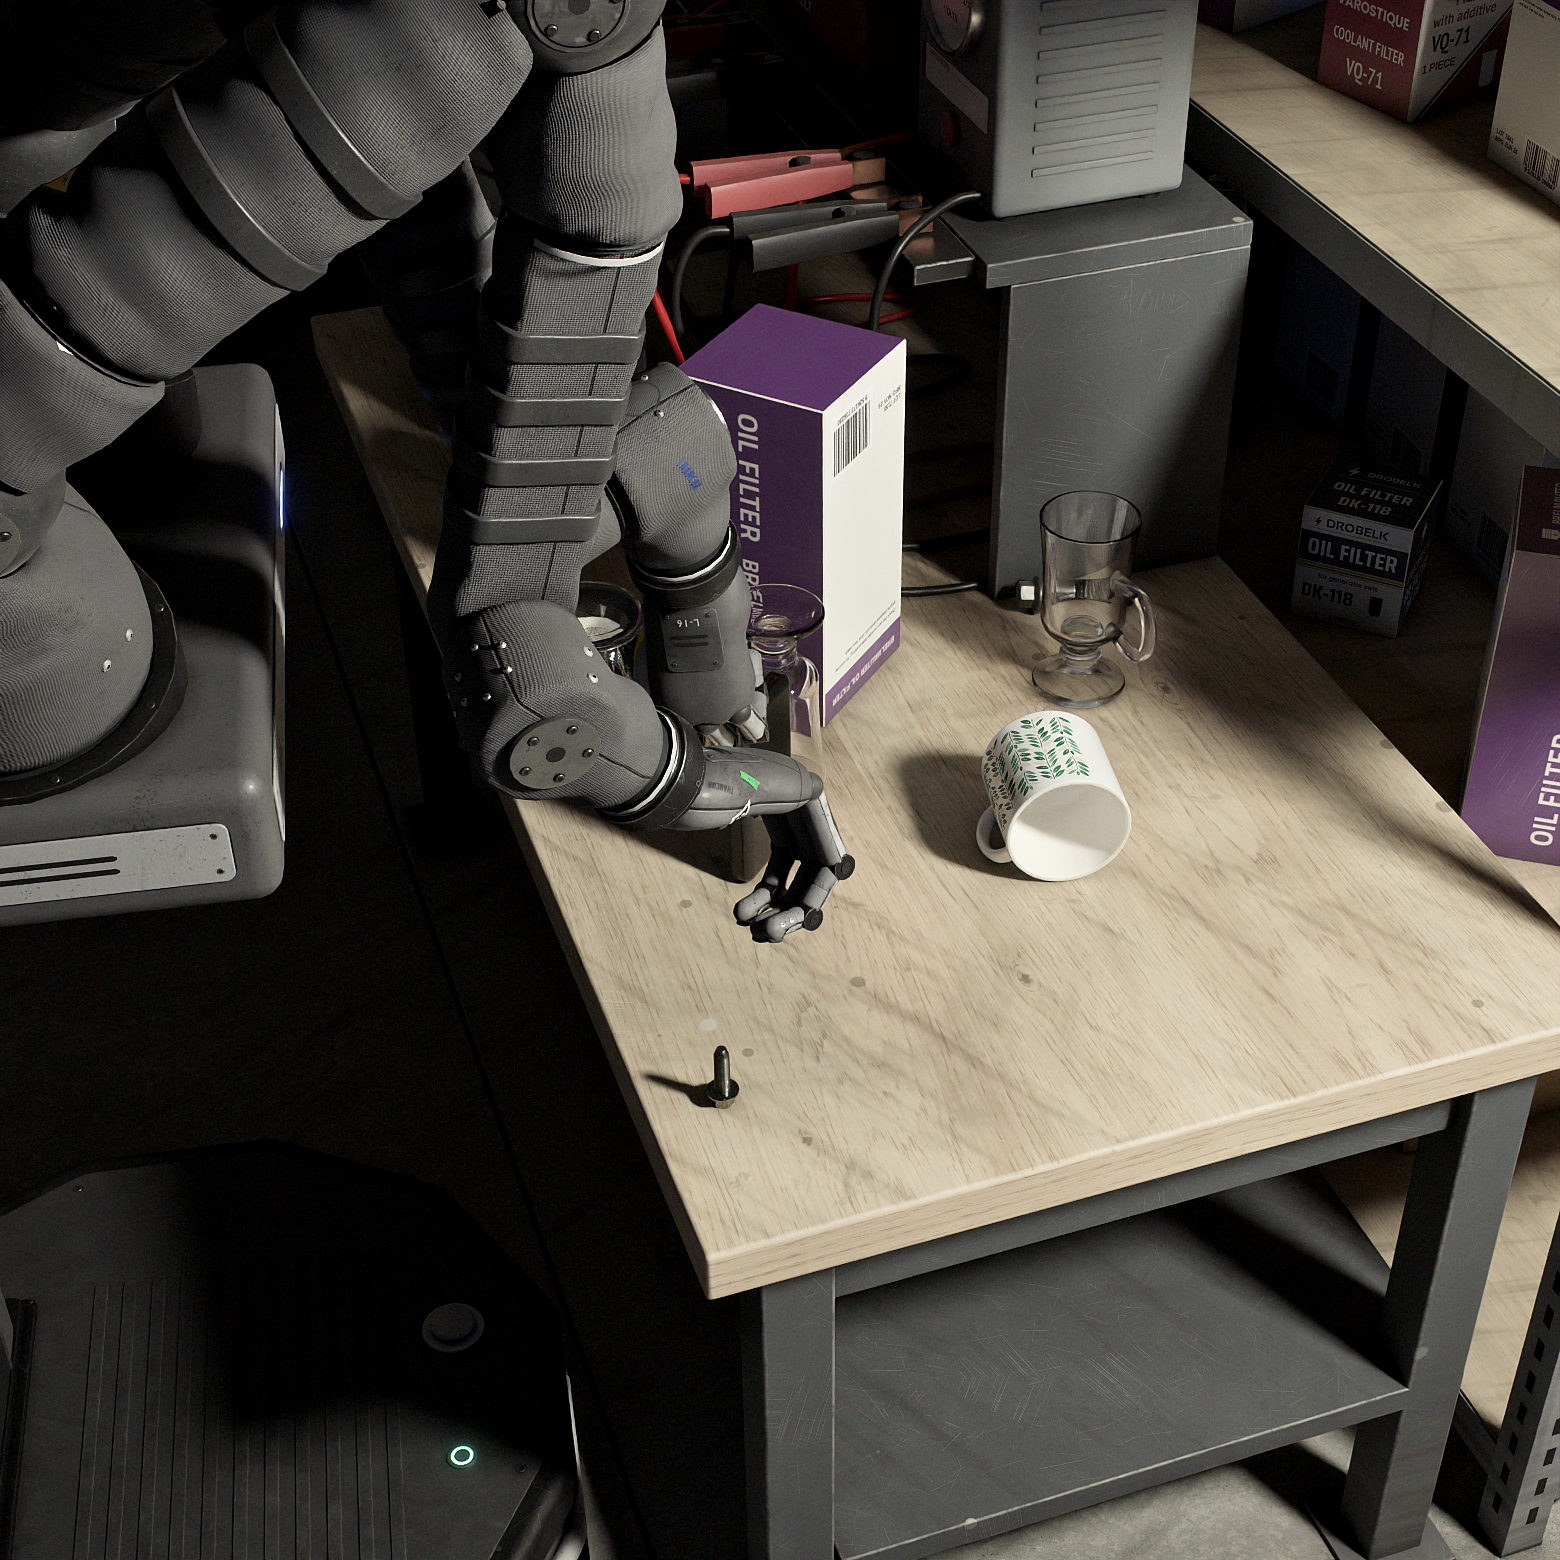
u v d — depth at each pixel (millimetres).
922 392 2239
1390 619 2076
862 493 1764
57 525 1125
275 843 1194
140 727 1172
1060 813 1736
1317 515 2053
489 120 979
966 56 1798
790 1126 1502
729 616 1392
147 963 2566
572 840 1730
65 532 1127
